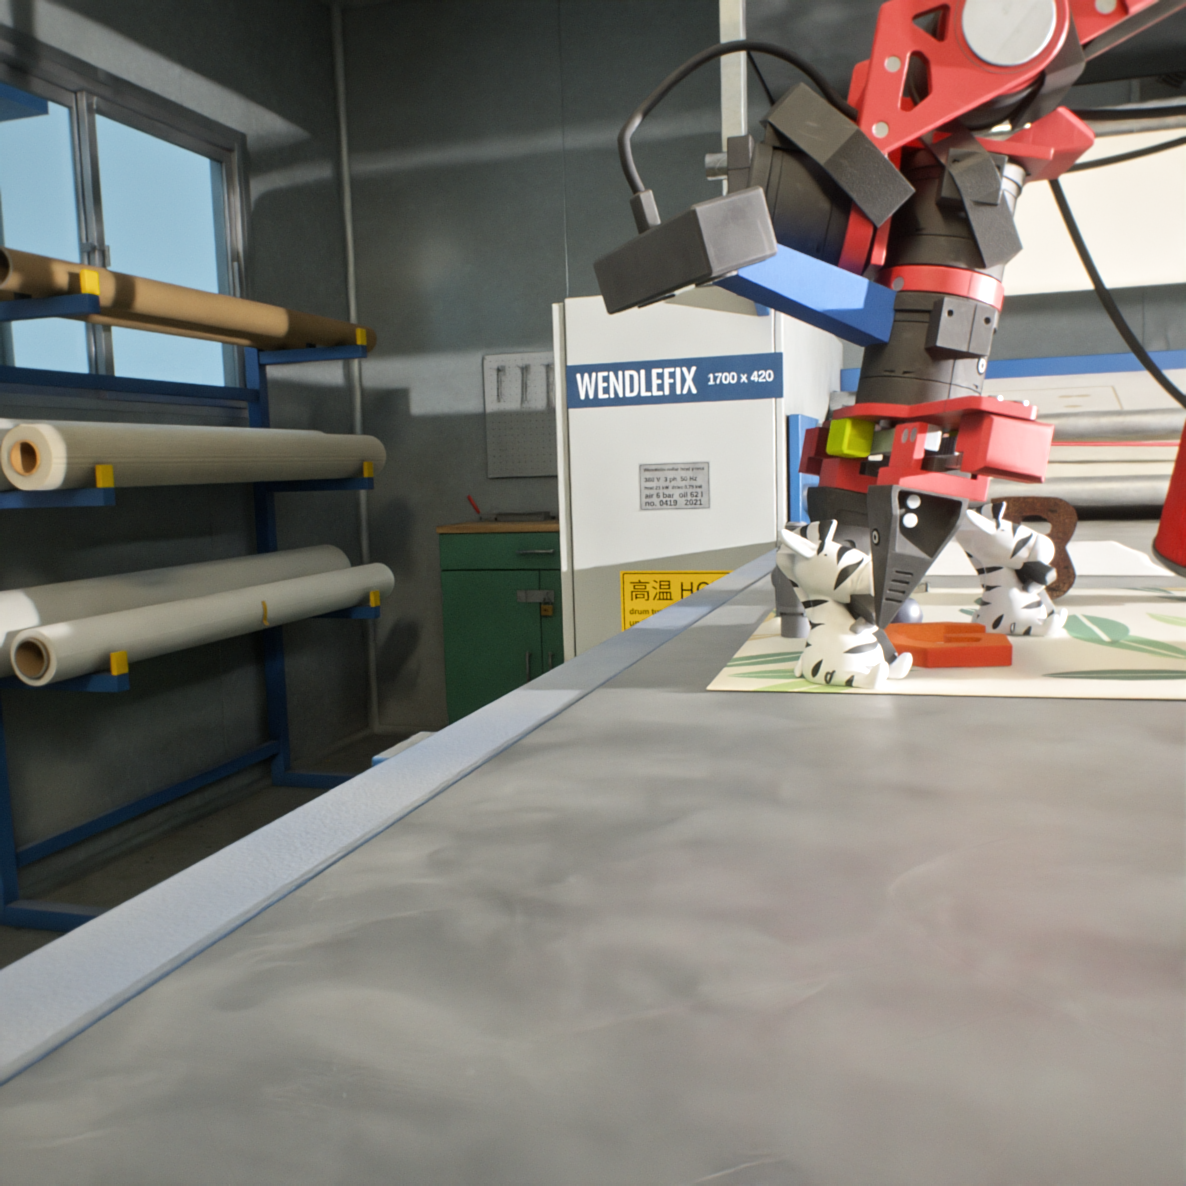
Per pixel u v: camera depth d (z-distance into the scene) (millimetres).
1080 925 249
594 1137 177
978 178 478
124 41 3304
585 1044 205
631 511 1594
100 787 3221
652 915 263
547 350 4322
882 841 308
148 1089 195
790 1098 186
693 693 514
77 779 3136
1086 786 352
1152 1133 173
